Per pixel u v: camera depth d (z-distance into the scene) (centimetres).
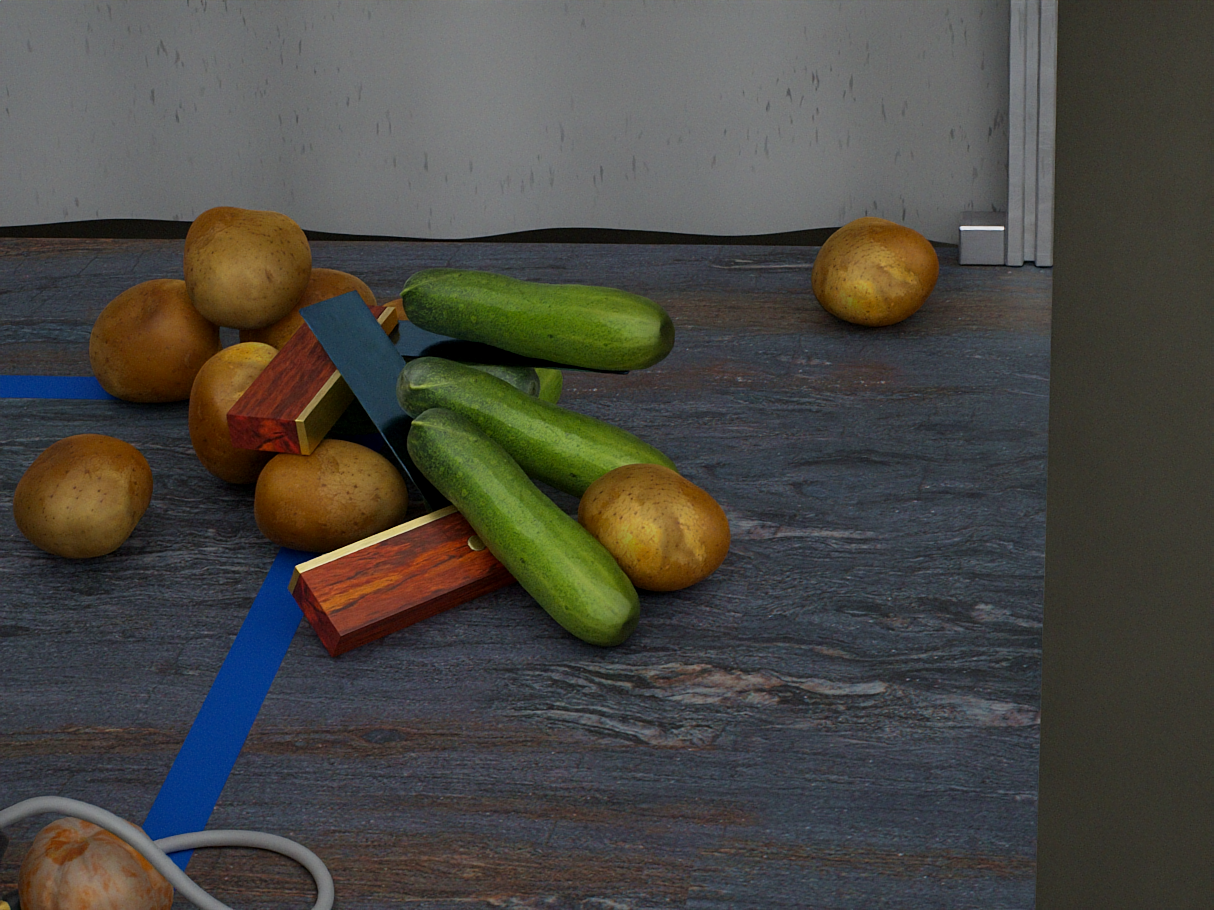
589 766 147.6
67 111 207.0
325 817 144.9
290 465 164.0
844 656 155.3
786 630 157.8
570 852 141.3
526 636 158.6
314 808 145.6
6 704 155.3
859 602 159.9
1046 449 173.9
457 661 156.8
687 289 195.6
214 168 207.3
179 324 181.4
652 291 195.6
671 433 178.0
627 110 200.3
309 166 204.7
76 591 165.1
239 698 154.6
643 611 160.3
